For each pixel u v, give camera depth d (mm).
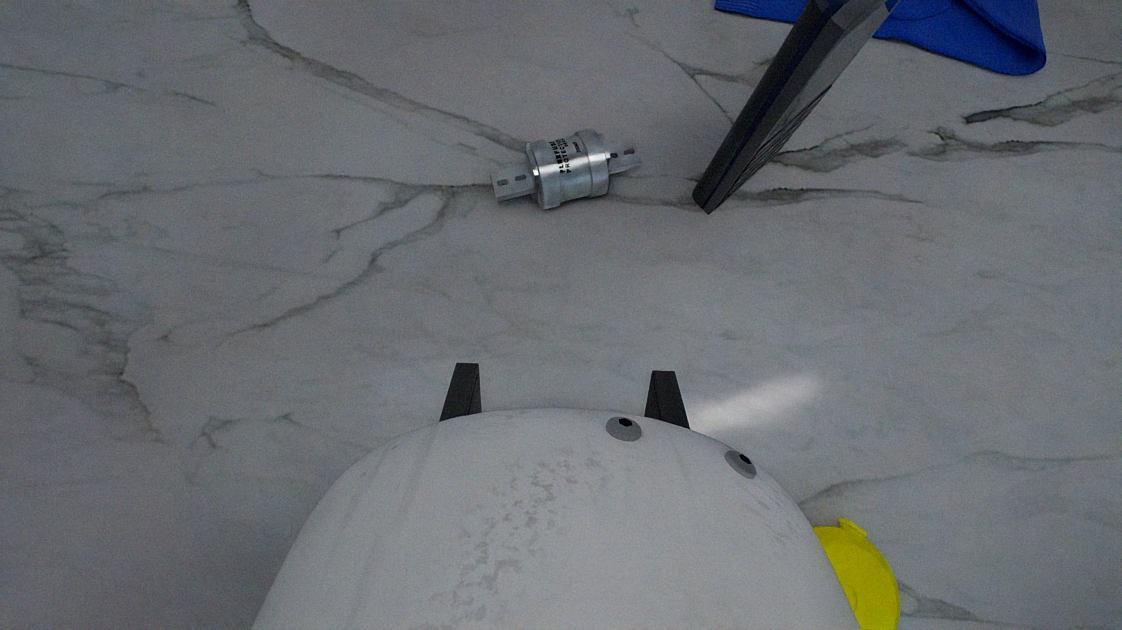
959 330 240
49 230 224
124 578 193
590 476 58
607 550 50
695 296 236
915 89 273
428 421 215
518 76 259
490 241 236
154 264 223
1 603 189
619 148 233
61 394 208
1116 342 244
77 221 226
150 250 225
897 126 266
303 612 51
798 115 201
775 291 239
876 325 238
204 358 215
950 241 251
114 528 197
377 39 259
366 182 239
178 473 204
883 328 238
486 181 243
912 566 213
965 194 259
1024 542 218
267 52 253
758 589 51
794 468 220
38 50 245
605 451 61
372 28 260
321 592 52
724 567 52
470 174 244
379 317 224
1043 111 275
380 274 229
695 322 233
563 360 225
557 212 242
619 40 268
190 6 257
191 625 191
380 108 249
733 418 223
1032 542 218
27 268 220
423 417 215
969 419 230
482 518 53
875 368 233
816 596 55
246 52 252
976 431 229
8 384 208
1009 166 264
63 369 210
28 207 226
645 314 232
